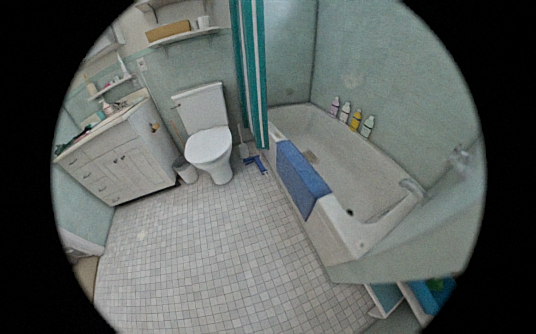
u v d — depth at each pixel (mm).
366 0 384
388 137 743
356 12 494
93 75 466
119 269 606
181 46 695
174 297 563
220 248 807
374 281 307
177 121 1120
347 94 951
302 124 1576
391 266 245
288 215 961
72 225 451
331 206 561
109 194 807
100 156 590
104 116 679
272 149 1061
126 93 720
